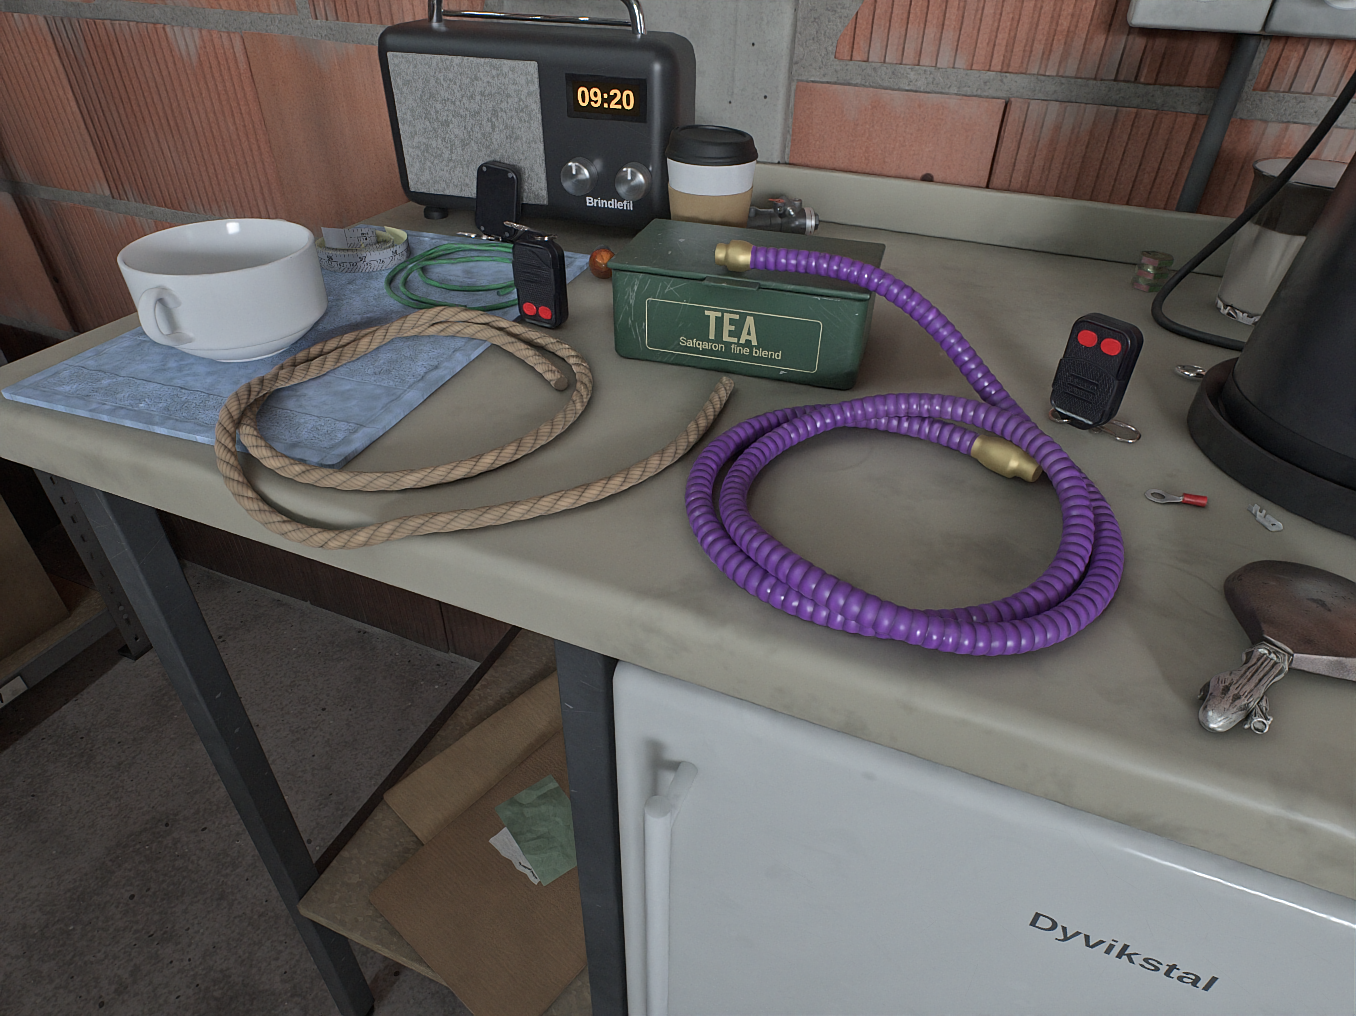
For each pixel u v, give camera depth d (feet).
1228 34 2.039
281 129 3.293
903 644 1.065
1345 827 0.875
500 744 3.211
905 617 1.004
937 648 1.014
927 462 1.423
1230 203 2.225
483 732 3.255
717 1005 1.735
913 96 2.372
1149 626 1.102
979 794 1.105
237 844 3.933
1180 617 1.118
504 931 2.619
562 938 2.612
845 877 1.308
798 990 1.566
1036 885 1.144
